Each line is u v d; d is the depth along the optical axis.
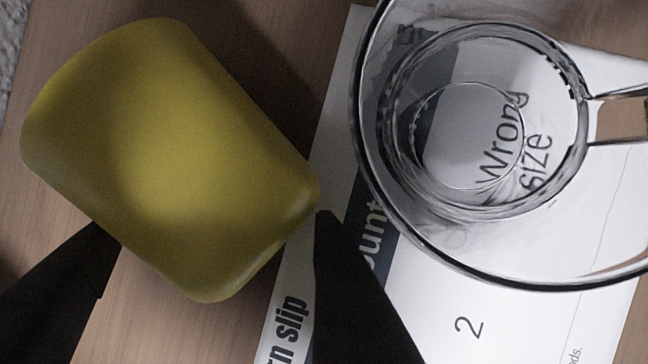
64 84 0.139
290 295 0.206
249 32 0.210
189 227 0.142
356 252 0.148
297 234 0.206
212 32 0.214
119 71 0.142
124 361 0.223
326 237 0.155
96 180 0.144
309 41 0.205
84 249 0.160
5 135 0.237
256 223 0.143
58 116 0.141
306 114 0.205
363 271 0.141
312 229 0.204
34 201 0.234
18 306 0.139
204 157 0.143
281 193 0.149
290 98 0.206
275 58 0.208
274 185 0.148
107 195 0.145
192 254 0.144
